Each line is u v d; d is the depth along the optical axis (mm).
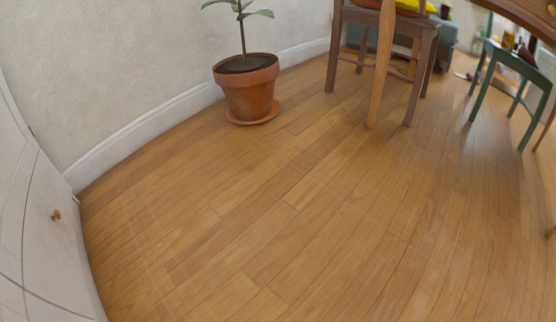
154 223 571
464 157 663
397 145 744
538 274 228
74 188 644
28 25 238
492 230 423
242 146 800
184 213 597
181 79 884
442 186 583
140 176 722
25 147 321
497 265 338
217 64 838
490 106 959
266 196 628
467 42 2046
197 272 464
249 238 533
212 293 425
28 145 343
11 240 139
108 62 592
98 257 468
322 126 855
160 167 751
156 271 459
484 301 283
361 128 831
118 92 683
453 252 418
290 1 1092
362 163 693
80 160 641
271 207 599
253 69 758
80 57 490
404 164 672
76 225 512
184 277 453
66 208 463
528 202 434
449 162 654
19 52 255
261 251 504
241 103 827
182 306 396
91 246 493
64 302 203
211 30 864
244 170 711
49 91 436
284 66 1327
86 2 394
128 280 430
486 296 290
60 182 502
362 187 622
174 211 603
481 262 367
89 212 596
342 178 655
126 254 489
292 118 910
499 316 226
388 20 506
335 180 651
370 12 652
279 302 408
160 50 739
